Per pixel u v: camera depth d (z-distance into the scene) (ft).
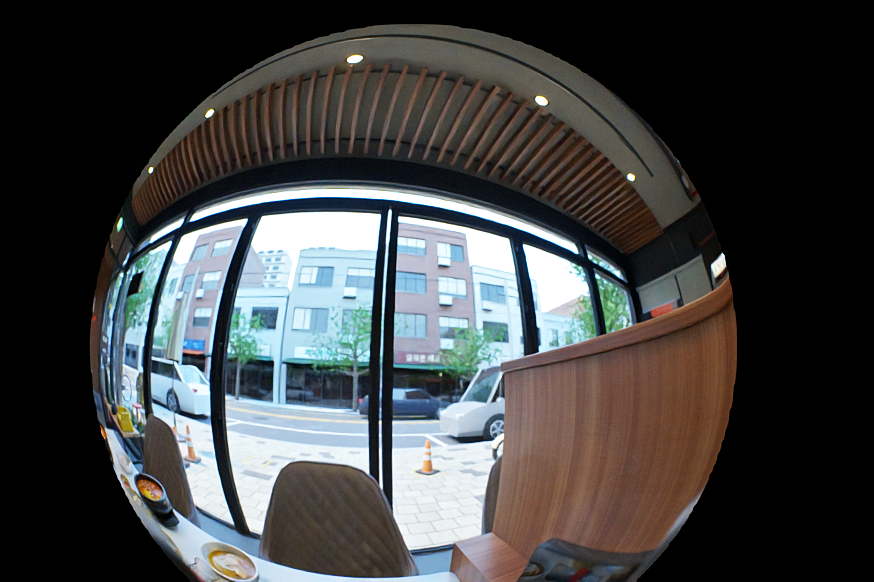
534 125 3.148
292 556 1.431
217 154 2.589
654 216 3.750
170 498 0.955
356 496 1.895
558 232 6.336
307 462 1.956
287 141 3.743
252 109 1.730
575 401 0.811
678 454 0.212
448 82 2.282
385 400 4.202
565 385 0.883
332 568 1.490
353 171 4.901
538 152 3.909
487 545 1.007
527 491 0.986
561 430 0.864
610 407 0.619
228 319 3.734
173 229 3.353
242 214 4.087
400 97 2.909
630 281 7.330
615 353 0.623
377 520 1.829
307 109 2.596
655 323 0.419
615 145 2.075
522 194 6.129
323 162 4.787
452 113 3.418
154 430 1.289
